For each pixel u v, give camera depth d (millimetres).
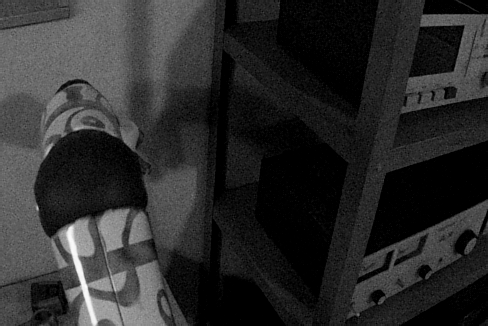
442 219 895
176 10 895
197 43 952
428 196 949
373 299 862
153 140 1011
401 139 651
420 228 869
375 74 573
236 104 1072
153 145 1016
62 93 464
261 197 1023
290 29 808
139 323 349
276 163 988
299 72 787
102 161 370
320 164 1086
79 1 795
